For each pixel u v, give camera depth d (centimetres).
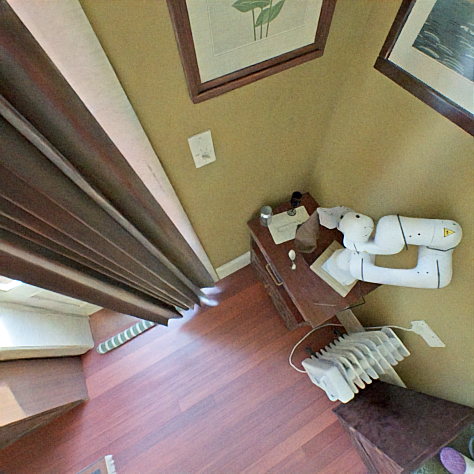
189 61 46.4
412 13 51.8
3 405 104.1
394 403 113.8
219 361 159.7
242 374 155.7
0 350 104.9
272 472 133.6
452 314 79.8
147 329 170.8
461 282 71.5
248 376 155.1
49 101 33.6
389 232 65.2
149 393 153.1
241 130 71.6
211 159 74.1
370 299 121.8
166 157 65.8
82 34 36.5
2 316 112.1
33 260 52.9
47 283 65.0
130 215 69.9
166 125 57.9
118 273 76.0
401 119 65.6
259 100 65.8
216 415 146.4
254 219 118.3
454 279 73.2
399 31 54.8
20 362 120.8
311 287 101.9
